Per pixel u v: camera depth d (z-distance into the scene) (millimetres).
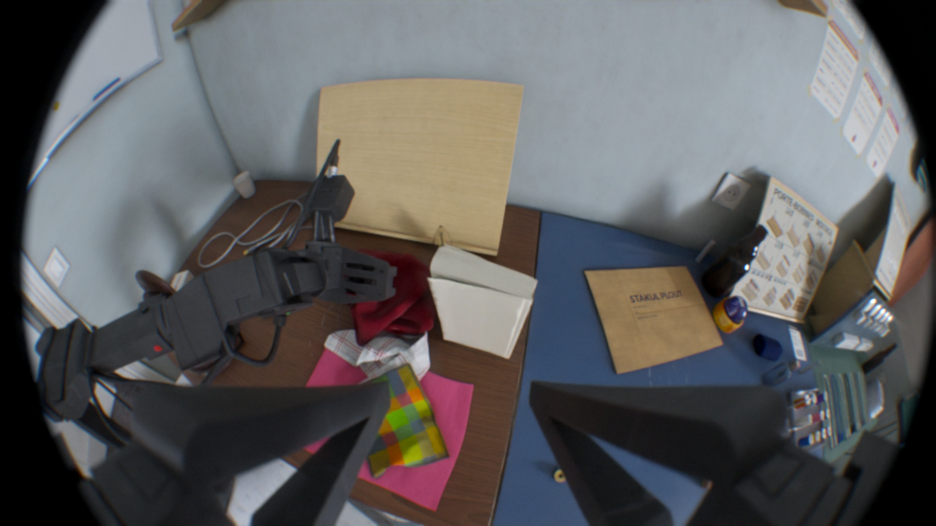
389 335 392
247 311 153
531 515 254
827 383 276
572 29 310
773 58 173
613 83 365
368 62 414
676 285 487
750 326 423
